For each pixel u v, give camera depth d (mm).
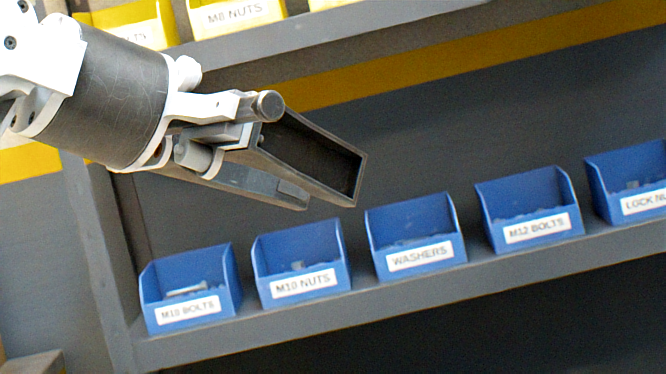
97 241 2702
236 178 826
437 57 3083
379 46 3096
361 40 3100
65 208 3166
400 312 2651
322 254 2917
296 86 3114
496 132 3070
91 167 3160
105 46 752
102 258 2701
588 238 2616
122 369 2697
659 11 3034
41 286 3171
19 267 3177
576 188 3052
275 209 3119
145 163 773
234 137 735
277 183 825
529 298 3062
